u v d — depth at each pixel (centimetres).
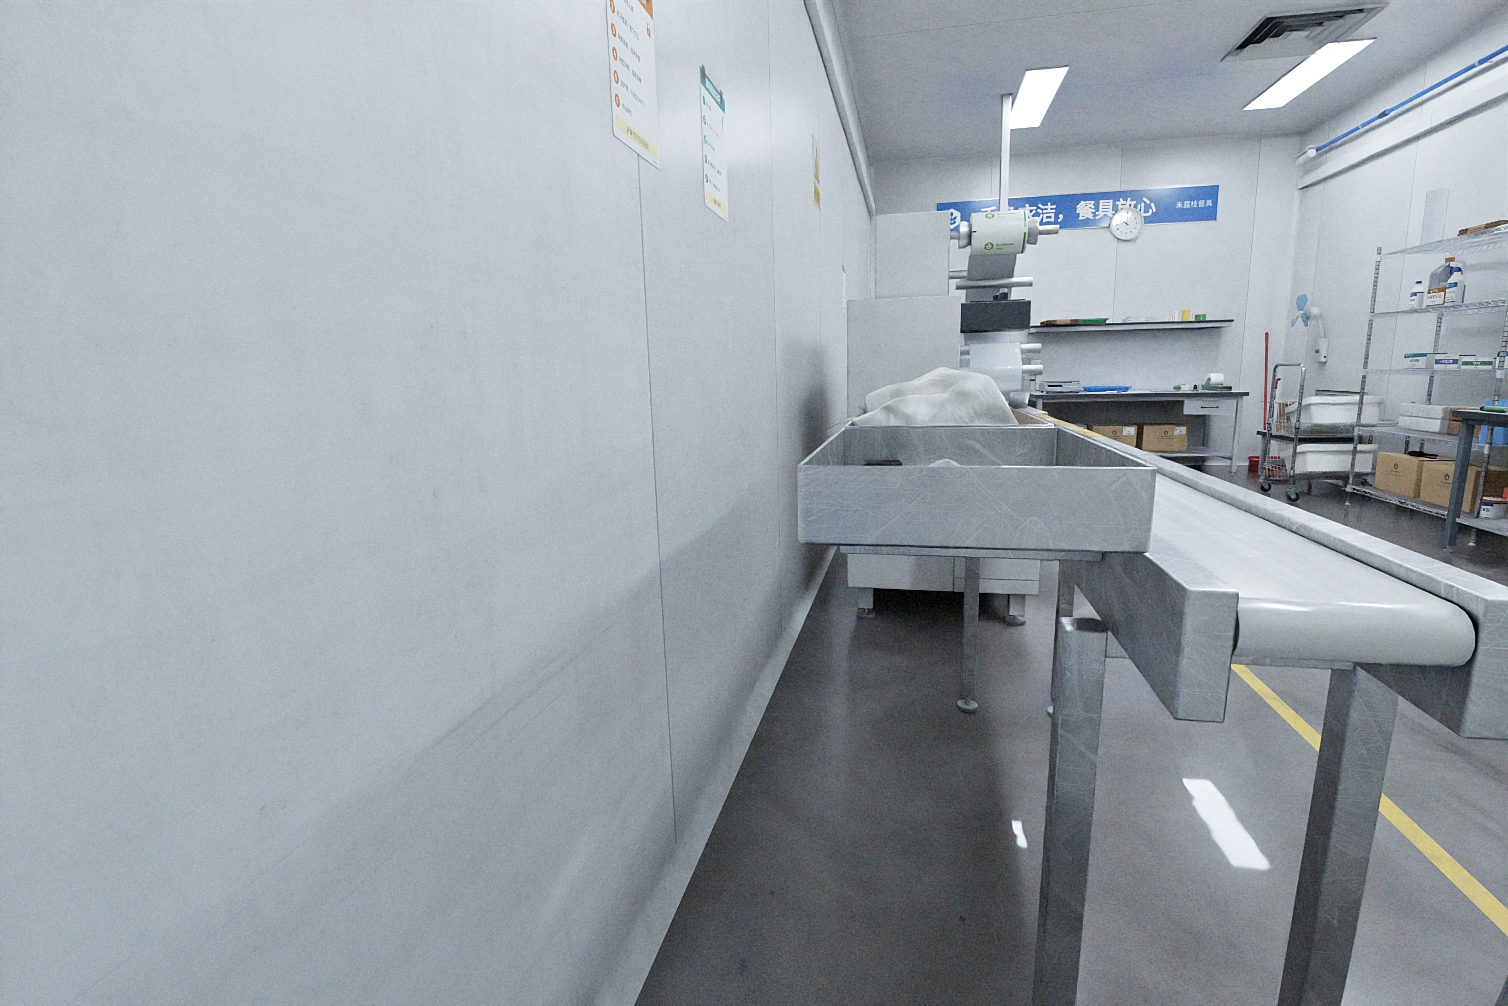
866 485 57.8
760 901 134.0
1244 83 508.0
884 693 219.5
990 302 270.4
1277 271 640.7
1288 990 72.4
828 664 242.4
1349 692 64.0
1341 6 394.5
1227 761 175.7
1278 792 162.0
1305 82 502.6
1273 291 644.5
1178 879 135.8
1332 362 574.2
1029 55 458.9
